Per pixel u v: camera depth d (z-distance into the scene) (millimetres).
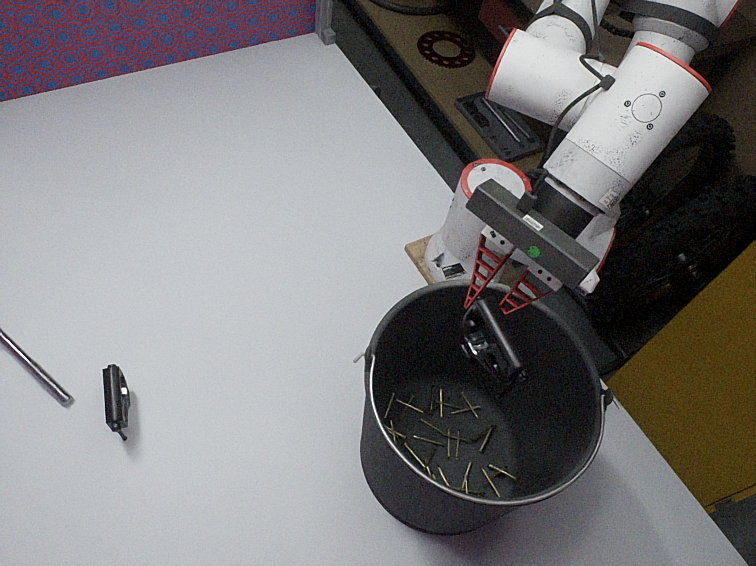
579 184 561
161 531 845
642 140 542
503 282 1140
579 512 936
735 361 1554
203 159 1233
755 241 1401
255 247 1130
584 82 634
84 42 1241
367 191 1244
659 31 879
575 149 564
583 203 573
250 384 981
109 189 1160
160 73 1357
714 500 1771
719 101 2117
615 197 568
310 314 1067
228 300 1061
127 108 1284
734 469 1669
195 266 1090
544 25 685
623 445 1008
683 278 2035
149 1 1243
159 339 1003
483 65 2653
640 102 534
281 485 900
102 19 1223
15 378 936
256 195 1200
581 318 2247
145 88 1325
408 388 1003
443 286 810
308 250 1143
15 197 1122
